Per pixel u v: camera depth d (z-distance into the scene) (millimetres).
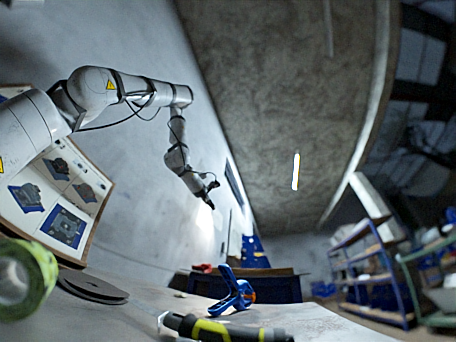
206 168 1279
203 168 1213
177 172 458
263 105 1761
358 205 5347
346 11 557
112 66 343
